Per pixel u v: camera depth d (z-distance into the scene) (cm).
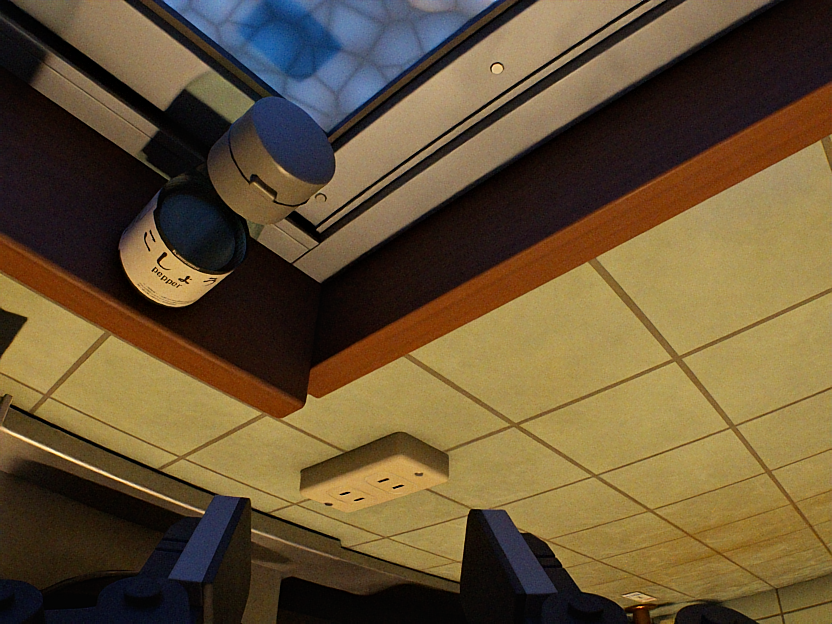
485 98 24.4
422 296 26.0
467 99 24.5
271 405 27.8
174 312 24.2
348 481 36.3
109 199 23.7
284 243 30.0
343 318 29.6
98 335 28.0
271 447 36.9
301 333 29.7
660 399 31.8
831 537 55.7
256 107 18.3
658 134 20.7
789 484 42.6
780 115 17.4
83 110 23.4
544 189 23.8
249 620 49.5
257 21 23.0
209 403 32.8
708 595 74.2
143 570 8.5
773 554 59.2
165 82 23.8
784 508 47.0
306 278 31.7
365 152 26.8
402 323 26.5
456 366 29.4
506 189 25.6
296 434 35.4
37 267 20.4
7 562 36.3
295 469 39.5
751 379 30.3
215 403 32.8
